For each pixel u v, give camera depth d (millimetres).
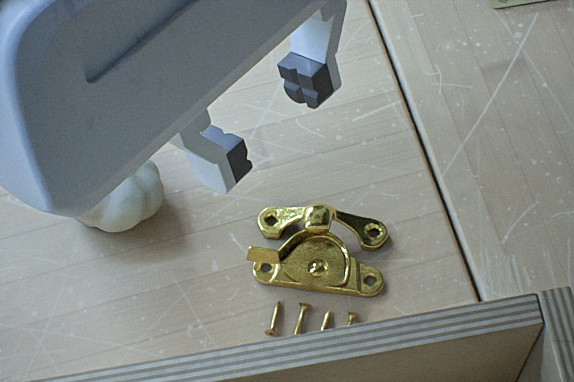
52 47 342
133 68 369
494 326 405
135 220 504
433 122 546
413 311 508
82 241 527
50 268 522
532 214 525
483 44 563
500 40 564
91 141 366
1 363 504
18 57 336
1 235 530
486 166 536
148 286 517
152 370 403
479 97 551
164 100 383
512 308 408
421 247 520
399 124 546
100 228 510
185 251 523
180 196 535
